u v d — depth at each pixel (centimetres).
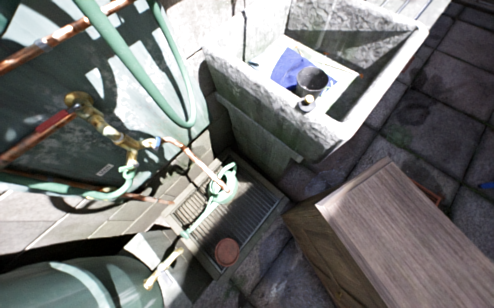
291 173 122.9
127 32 39.3
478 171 118.4
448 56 160.6
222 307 95.0
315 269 93.5
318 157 53.0
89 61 37.3
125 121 52.2
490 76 149.7
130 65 22.4
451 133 130.2
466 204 110.6
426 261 30.5
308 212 48.9
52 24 30.5
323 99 65.5
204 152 107.8
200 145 98.9
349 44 67.5
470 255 30.6
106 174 58.7
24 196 45.9
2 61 27.5
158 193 96.0
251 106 59.2
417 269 30.1
